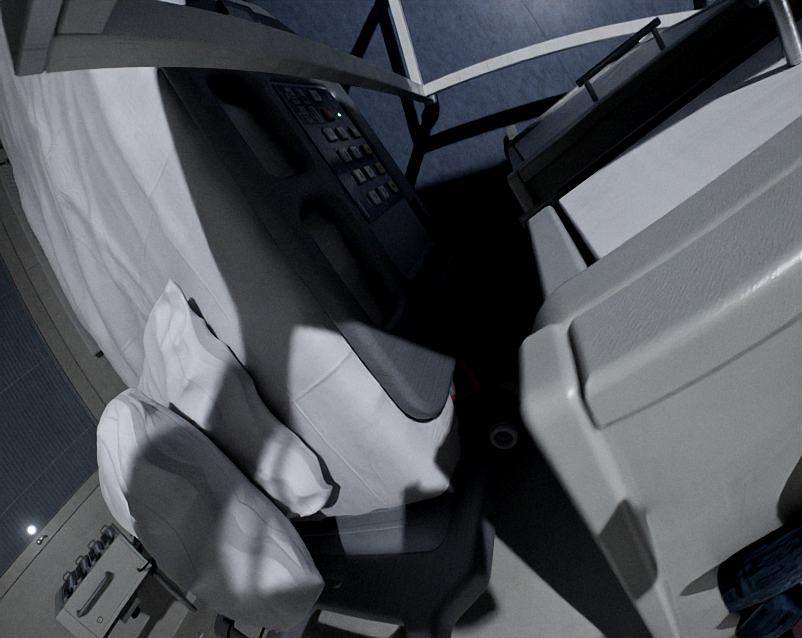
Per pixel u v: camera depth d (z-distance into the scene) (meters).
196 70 0.305
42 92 0.347
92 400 1.254
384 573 0.457
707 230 0.051
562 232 0.130
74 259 0.555
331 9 0.835
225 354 0.417
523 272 1.049
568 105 0.556
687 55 0.206
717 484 0.073
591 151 0.283
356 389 0.416
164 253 0.418
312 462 0.449
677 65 0.214
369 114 0.968
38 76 0.344
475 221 1.025
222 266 0.376
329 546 0.626
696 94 0.119
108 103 0.303
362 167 0.564
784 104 0.057
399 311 0.454
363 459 0.468
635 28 0.497
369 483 0.497
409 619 0.358
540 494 0.568
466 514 0.443
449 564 0.392
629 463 0.081
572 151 0.290
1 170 1.000
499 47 0.766
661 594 0.079
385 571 0.459
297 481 0.418
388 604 0.400
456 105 0.879
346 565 0.532
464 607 0.355
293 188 0.374
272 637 0.482
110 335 0.572
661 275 0.054
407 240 0.589
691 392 0.065
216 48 0.172
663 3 0.556
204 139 0.339
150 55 0.135
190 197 0.350
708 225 0.051
